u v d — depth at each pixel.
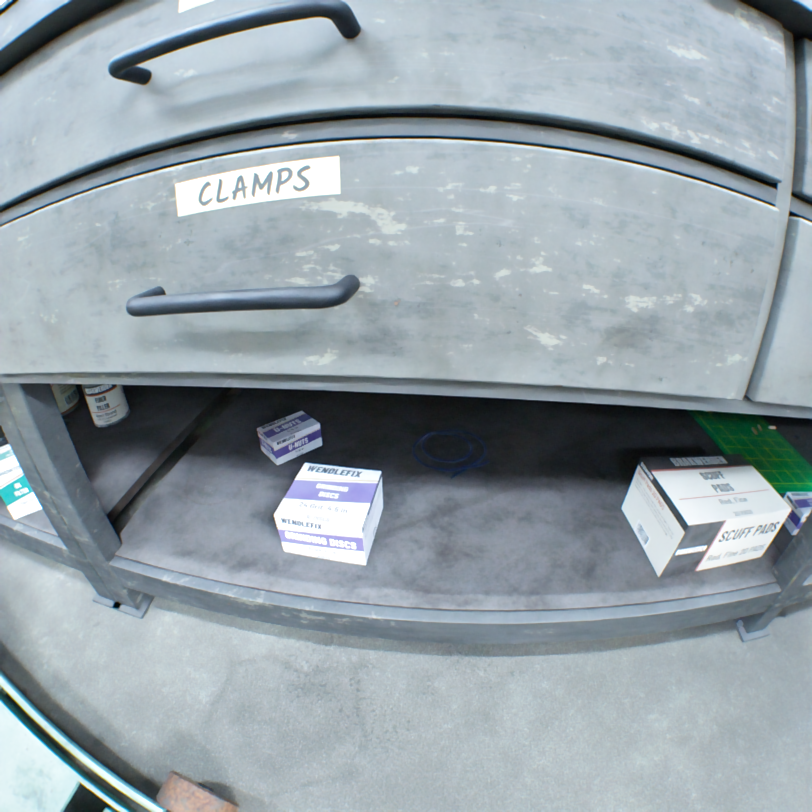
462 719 0.445
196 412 0.906
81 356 0.265
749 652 0.463
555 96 0.167
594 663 0.507
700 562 0.488
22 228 0.207
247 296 0.195
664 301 0.219
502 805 0.332
